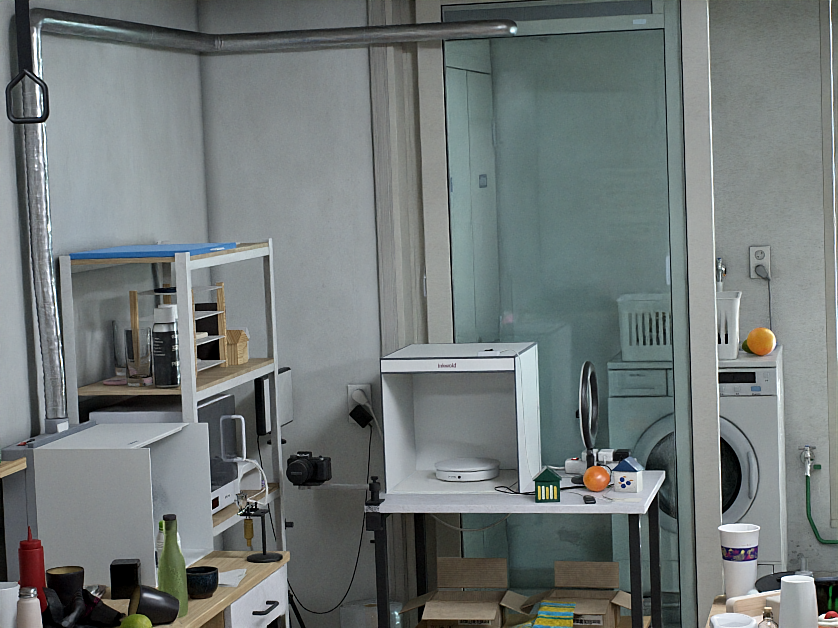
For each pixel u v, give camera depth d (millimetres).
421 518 6044
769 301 7360
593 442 5728
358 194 6092
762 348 6936
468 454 6036
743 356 6975
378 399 6135
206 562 4812
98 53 5343
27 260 4860
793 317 7375
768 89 7322
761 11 7303
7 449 4599
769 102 7326
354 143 6080
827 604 4071
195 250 5025
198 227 6120
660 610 5903
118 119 5477
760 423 6839
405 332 6110
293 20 6089
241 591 4527
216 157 6184
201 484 4940
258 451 6239
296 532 6234
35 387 4892
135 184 5595
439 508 5480
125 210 5515
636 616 5407
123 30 5302
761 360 6825
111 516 4554
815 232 7330
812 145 7305
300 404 6194
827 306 7346
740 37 7329
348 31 5947
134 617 4024
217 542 6239
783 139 7326
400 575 6159
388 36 5921
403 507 5503
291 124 6120
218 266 6214
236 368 5440
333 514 6201
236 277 6204
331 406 6171
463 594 5984
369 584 6195
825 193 7311
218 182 6190
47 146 4994
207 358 5601
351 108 6072
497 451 6015
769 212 7361
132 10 5601
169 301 5508
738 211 7386
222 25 6142
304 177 6126
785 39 7293
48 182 4811
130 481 4536
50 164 5010
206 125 6182
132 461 4530
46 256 4803
